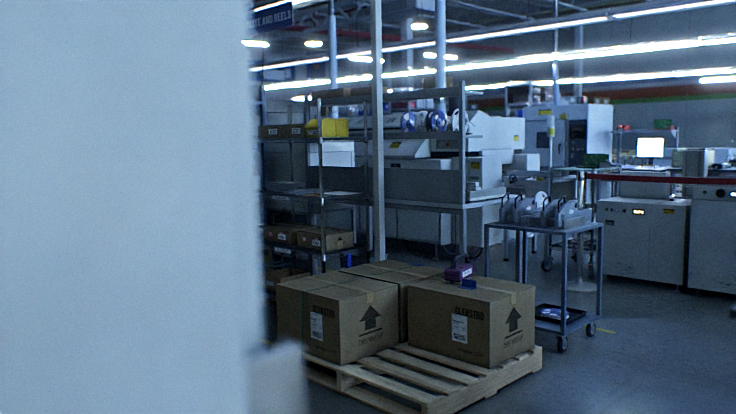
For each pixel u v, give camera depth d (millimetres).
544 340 3955
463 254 3607
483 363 3166
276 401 707
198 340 625
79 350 542
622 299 4892
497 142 6824
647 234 5186
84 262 539
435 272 3799
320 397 3150
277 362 704
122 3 548
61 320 529
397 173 4264
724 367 3447
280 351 709
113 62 545
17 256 501
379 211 4270
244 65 704
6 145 490
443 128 4155
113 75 546
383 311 3437
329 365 3243
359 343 3316
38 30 501
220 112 625
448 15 21374
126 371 573
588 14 7503
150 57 569
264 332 4228
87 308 544
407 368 3480
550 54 11222
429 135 4056
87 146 535
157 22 571
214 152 623
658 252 5134
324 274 3802
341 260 5039
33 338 514
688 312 4507
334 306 3216
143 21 562
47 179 514
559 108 8154
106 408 562
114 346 563
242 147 709
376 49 4142
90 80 533
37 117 505
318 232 4281
